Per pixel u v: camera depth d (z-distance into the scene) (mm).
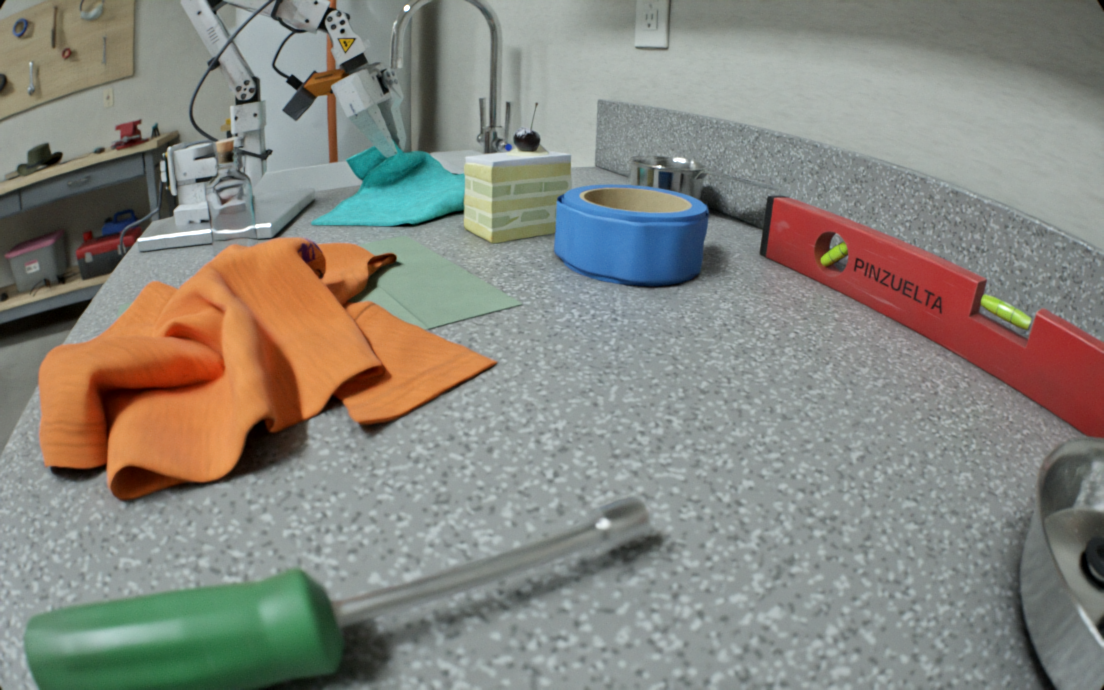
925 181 362
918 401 262
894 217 398
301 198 564
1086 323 251
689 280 402
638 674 136
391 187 608
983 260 328
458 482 207
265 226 472
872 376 285
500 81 1003
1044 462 145
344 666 132
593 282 391
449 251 442
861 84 412
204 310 256
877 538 177
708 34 571
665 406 257
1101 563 123
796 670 133
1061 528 150
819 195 468
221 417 224
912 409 255
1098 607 110
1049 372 246
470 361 282
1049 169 270
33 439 195
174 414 216
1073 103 233
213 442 210
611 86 772
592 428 240
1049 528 151
